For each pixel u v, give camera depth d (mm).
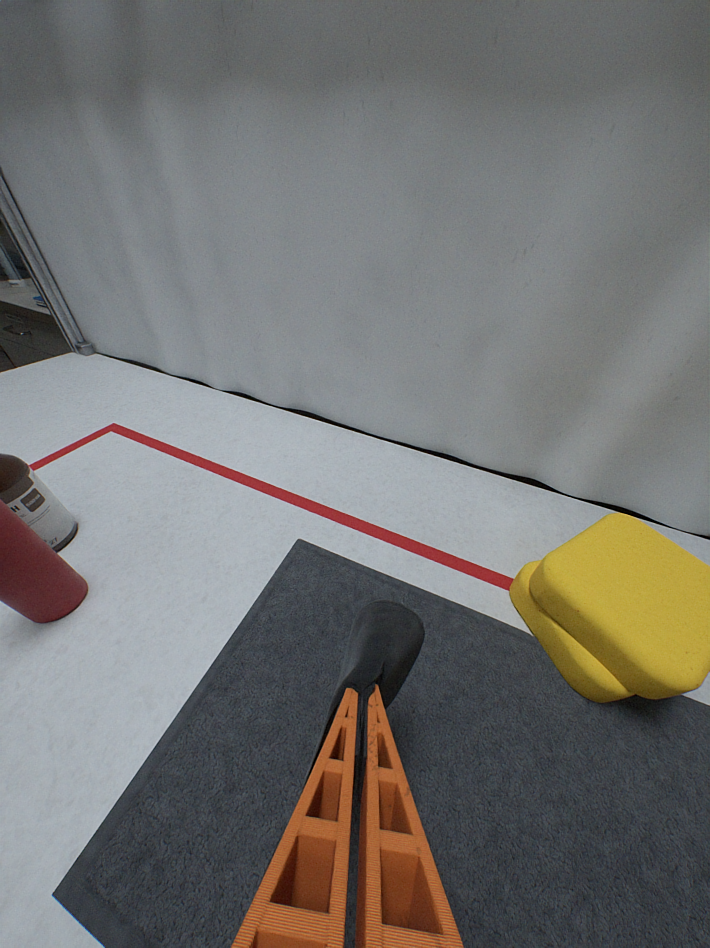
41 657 277
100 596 324
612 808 229
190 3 339
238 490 462
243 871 194
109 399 631
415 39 292
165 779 222
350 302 474
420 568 385
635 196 298
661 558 316
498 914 189
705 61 240
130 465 484
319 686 276
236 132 393
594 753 254
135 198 513
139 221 536
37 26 409
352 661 128
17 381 658
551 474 522
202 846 200
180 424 583
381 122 337
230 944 173
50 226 618
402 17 287
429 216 373
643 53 249
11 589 257
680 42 238
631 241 319
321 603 335
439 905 55
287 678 279
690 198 289
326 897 65
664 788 240
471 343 444
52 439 517
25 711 247
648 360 375
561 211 326
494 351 439
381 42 302
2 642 283
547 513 480
